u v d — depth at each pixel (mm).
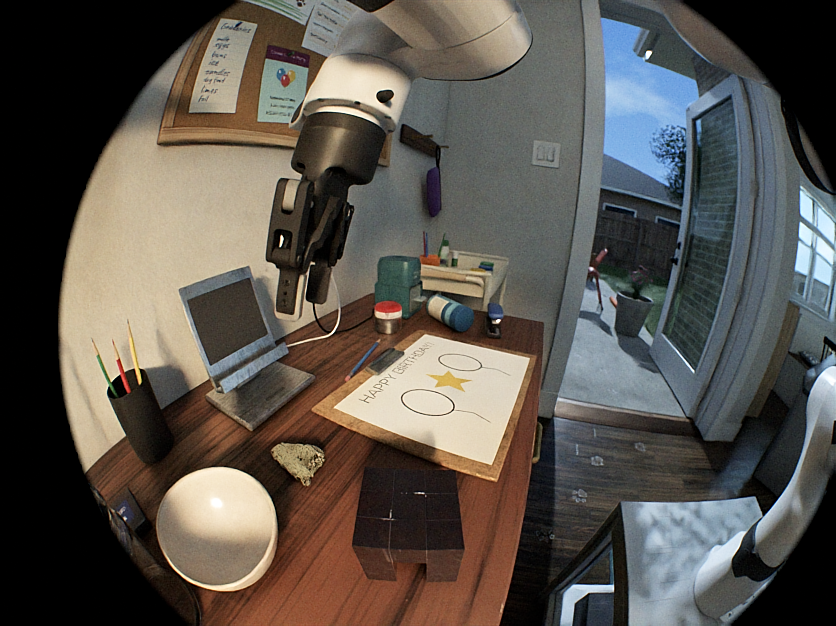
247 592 130
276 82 339
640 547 333
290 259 172
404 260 691
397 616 152
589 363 2239
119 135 101
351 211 278
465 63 158
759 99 554
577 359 2291
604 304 4026
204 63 171
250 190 412
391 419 381
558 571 745
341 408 388
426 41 133
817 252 1257
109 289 184
